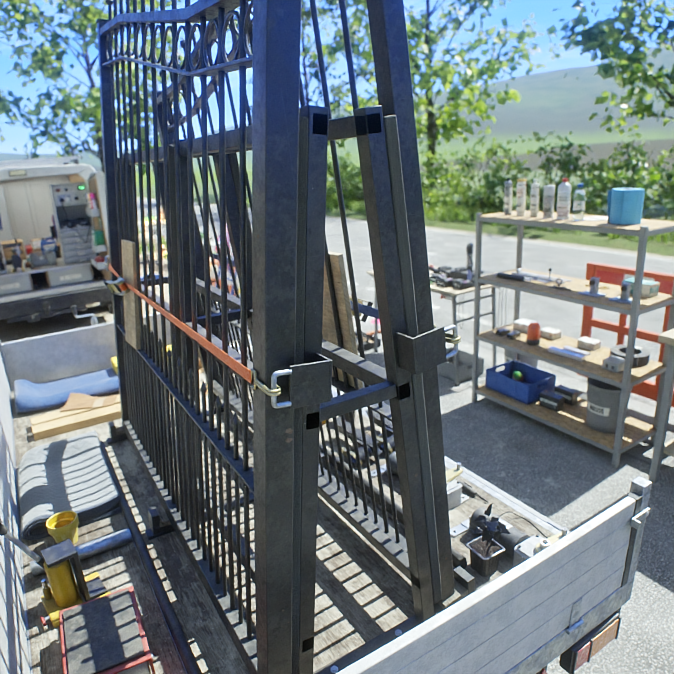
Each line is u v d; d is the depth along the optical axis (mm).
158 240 1621
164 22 1374
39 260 6560
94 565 1721
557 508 2810
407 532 1330
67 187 6384
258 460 1024
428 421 1238
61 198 6357
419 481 1265
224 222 1131
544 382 3926
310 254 966
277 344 947
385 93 996
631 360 2911
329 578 1623
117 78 1945
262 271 911
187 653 1320
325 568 1666
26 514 1896
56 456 2276
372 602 1523
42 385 3136
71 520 1856
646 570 2337
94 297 6582
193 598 1570
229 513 1313
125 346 2371
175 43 1292
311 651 1217
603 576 1423
